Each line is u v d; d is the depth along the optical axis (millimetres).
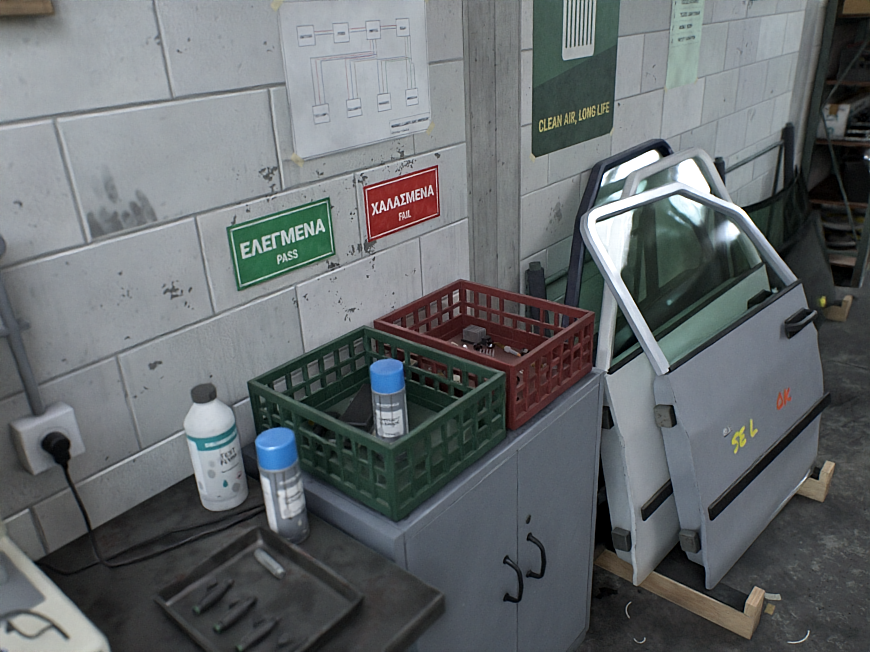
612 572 2327
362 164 1568
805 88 4063
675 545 2431
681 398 1967
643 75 2492
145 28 1136
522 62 1930
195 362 1359
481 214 1953
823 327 3909
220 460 1257
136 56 1136
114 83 1120
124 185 1171
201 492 1295
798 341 2433
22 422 1113
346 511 1285
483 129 1869
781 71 3653
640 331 1961
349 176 1548
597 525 2177
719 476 2064
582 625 2029
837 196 4460
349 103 1494
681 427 1963
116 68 1117
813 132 4244
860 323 3932
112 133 1136
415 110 1651
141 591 1130
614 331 2009
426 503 1295
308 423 1543
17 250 1070
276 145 1385
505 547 1540
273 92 1348
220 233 1334
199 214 1293
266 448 1127
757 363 2250
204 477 1270
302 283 1520
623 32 2311
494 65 1840
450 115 1755
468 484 1357
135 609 1096
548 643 1864
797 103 4007
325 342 1611
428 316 1804
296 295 1516
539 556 1688
